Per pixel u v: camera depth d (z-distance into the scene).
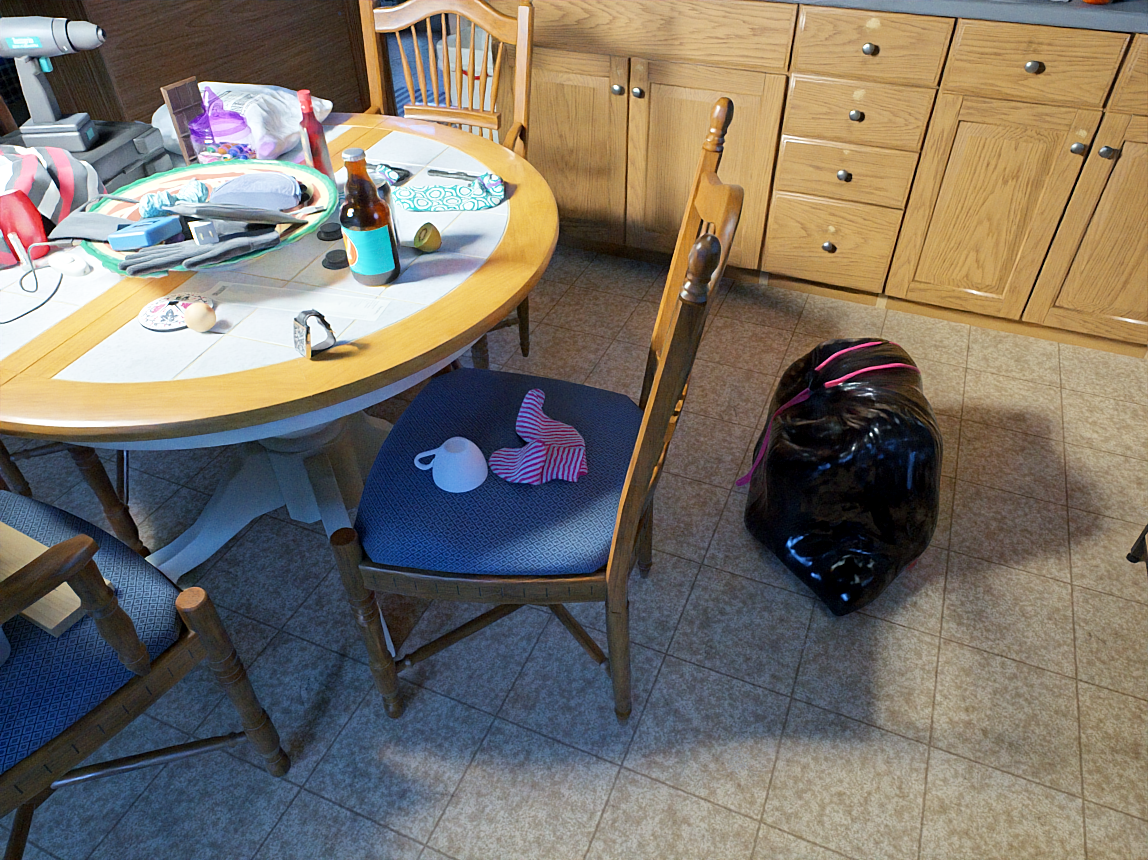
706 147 1.136
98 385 1.008
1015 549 1.781
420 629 1.630
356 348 1.066
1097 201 2.037
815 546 1.655
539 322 2.505
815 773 1.395
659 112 2.343
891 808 1.348
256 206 1.245
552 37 2.332
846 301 2.586
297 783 1.388
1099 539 1.802
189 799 1.368
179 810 1.354
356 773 1.401
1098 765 1.402
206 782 1.390
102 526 1.855
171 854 1.300
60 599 1.060
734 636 1.612
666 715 1.481
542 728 1.463
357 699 1.511
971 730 1.453
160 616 1.074
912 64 2.012
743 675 1.544
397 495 1.233
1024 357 2.342
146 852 1.302
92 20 2.277
